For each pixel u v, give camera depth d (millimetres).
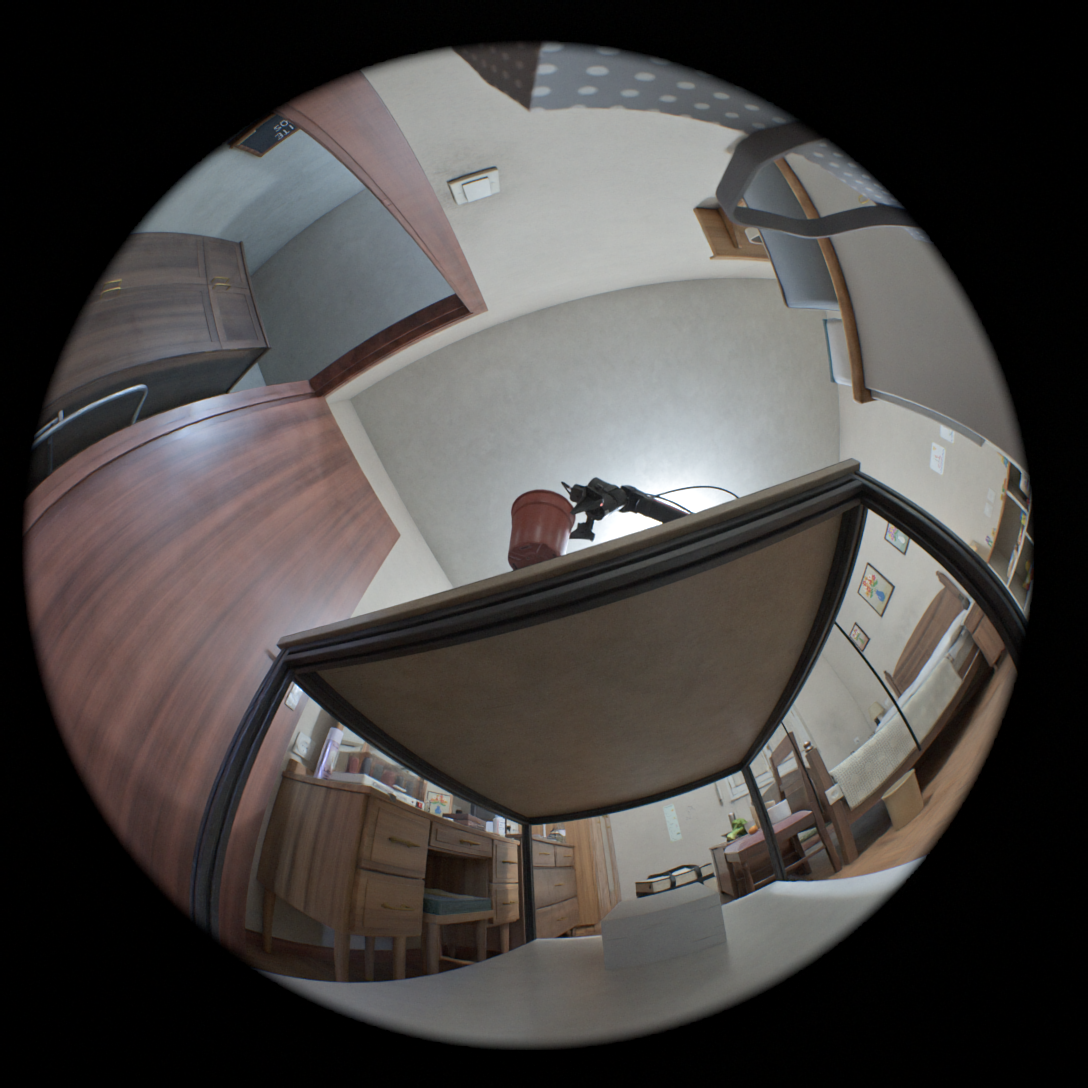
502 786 717
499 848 845
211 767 318
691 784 878
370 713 499
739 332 1509
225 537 615
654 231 593
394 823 528
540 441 1934
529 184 300
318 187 635
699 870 902
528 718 499
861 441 1564
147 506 353
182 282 369
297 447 1007
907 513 176
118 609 226
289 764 632
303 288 1246
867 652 1866
